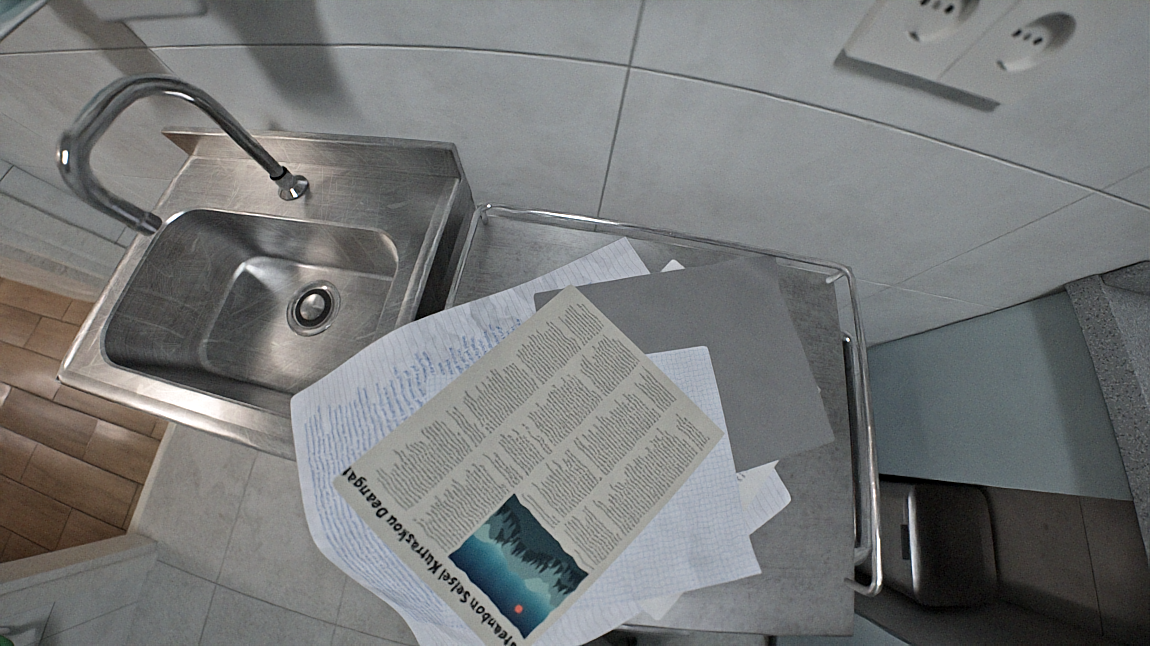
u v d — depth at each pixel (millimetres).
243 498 976
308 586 898
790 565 267
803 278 370
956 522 637
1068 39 147
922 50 180
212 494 973
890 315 569
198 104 257
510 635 241
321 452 277
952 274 412
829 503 286
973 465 466
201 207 385
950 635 506
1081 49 149
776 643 850
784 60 220
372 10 231
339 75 291
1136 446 274
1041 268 354
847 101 236
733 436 306
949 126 230
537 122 322
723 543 272
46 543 868
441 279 397
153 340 374
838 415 316
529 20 229
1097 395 329
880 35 180
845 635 245
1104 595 489
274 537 941
